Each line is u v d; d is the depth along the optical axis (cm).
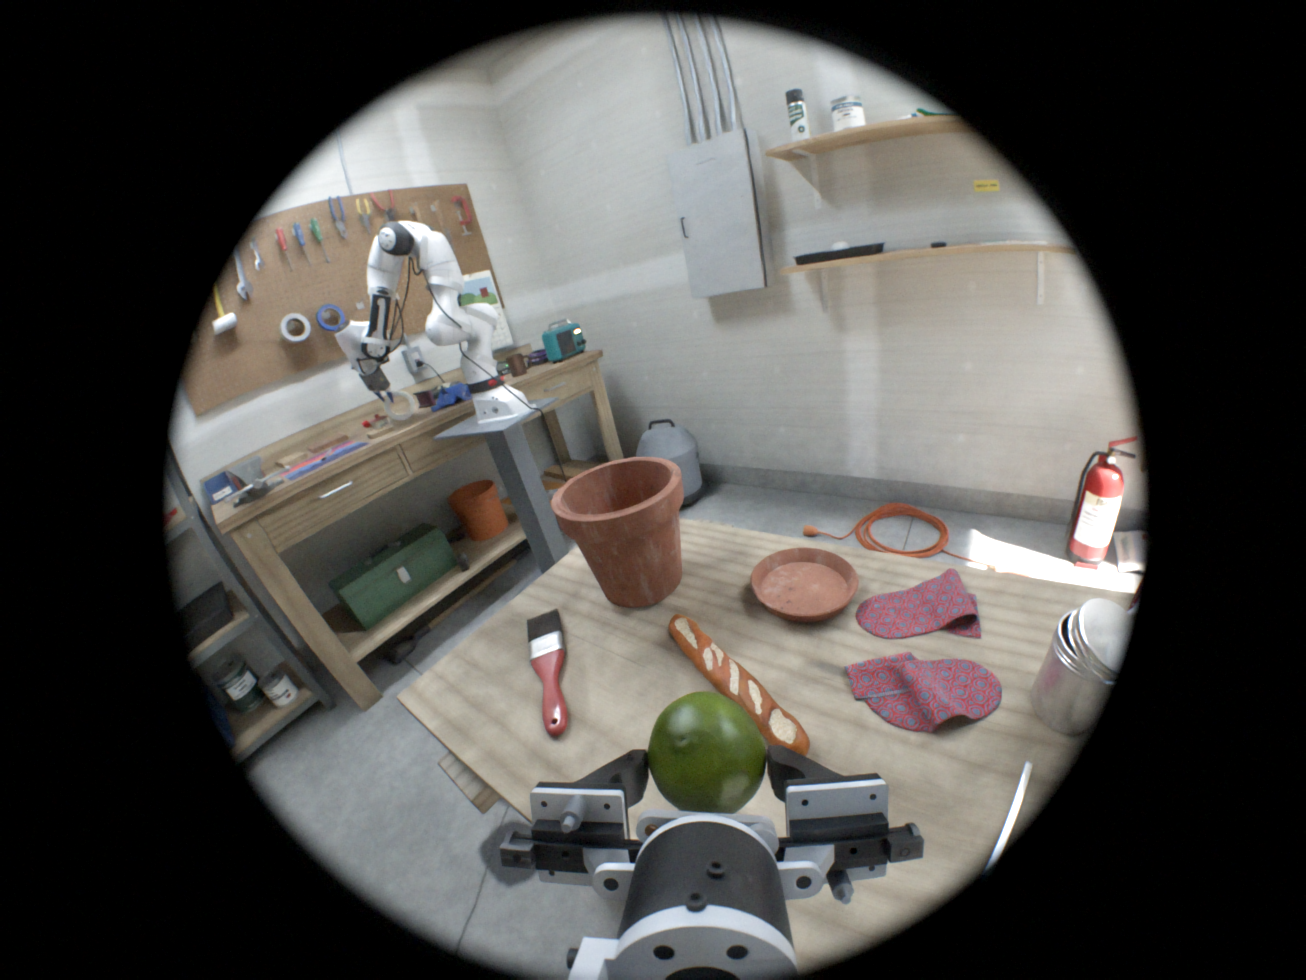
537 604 72.3
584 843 16.8
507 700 55.4
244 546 117.7
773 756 22.5
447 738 51.5
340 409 181.7
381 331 139.7
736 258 175.8
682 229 179.6
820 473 218.2
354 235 170.4
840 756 40.2
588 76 176.5
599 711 51.2
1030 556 150.2
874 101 126.5
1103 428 134.5
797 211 163.3
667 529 61.0
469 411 171.8
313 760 135.7
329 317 169.4
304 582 177.7
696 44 145.4
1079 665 31.5
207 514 143.7
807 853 15.2
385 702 156.7
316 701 162.8
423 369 204.3
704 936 9.7
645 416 268.4
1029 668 42.2
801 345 191.4
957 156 121.8
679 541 66.1
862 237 155.0
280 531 126.1
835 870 15.9
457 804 115.7
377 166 172.0
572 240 232.6
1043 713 36.3
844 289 168.9
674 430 225.3
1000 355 147.1
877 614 54.5
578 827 16.5
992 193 121.7
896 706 43.0
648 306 227.2
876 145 135.2
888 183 140.0
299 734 147.5
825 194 154.2
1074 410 139.1
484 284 222.9
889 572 61.0
